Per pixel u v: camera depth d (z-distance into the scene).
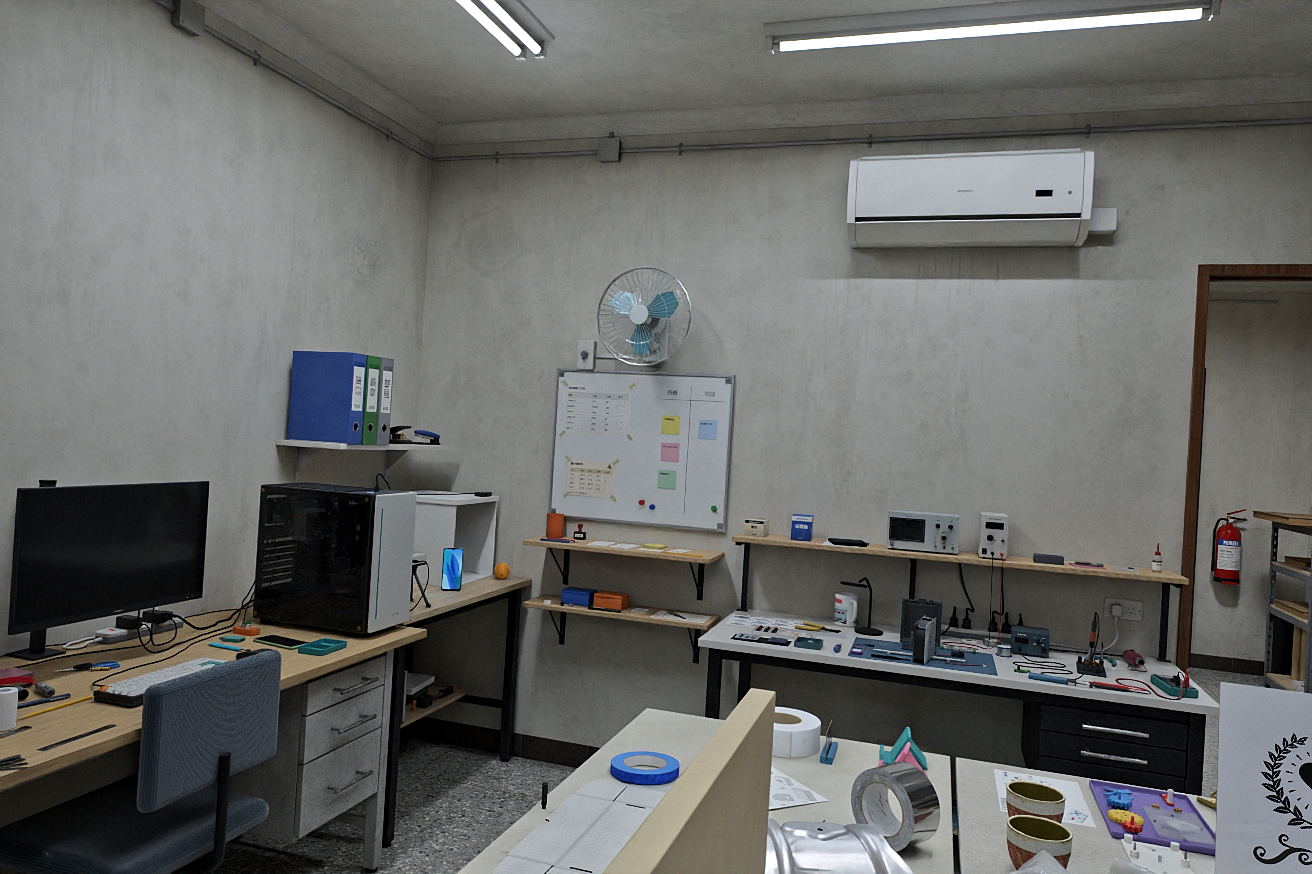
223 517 2.966
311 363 3.178
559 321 3.821
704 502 3.591
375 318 3.693
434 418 3.997
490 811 3.274
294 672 2.293
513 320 3.888
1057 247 3.224
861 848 1.165
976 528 3.285
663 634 3.644
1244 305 6.263
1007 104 3.263
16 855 1.884
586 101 3.588
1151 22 2.521
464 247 3.972
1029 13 2.604
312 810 2.477
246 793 2.485
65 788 2.472
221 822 1.973
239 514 3.033
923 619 2.847
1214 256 3.070
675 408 3.638
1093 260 3.186
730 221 3.600
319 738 2.489
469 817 3.214
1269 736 1.293
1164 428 3.104
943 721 3.303
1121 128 3.152
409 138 3.853
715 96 3.455
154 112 2.627
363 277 3.603
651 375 3.674
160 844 1.927
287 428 3.232
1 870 2.312
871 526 3.400
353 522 2.883
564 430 3.786
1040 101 3.227
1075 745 2.624
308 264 3.291
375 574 2.673
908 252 3.384
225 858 2.816
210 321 2.868
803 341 3.498
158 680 2.054
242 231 2.977
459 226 3.982
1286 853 1.268
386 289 3.755
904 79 3.192
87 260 2.449
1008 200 3.080
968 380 3.306
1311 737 1.276
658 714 1.996
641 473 3.676
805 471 3.483
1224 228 3.063
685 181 3.663
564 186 3.830
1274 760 1.287
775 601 3.506
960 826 1.493
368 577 2.681
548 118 3.784
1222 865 1.292
